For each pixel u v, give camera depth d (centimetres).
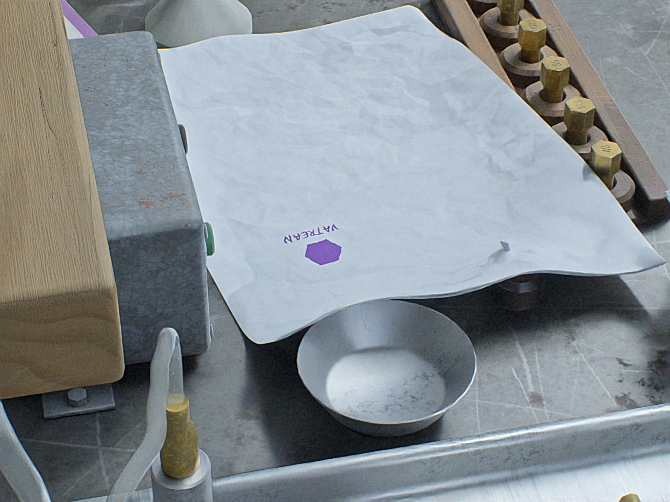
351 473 87.7
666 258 105.3
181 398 75.1
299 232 107.0
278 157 113.1
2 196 25.6
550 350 98.8
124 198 92.0
